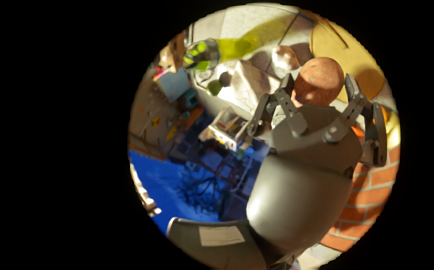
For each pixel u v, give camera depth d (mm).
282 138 67
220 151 6152
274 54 108
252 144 2905
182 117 1782
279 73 179
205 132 1580
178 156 2626
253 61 169
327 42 55
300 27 54
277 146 68
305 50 100
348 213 128
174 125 1851
